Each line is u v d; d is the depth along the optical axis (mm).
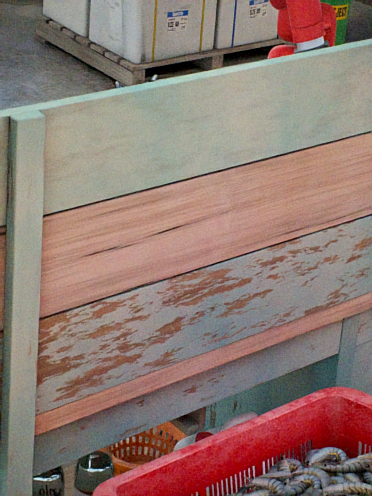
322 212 2397
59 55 6419
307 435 2420
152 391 2293
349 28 7309
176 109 2073
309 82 2259
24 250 1928
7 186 1901
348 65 2313
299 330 2465
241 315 2340
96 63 6233
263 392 2861
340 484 2231
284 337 2442
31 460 2076
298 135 2285
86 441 2224
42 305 2019
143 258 2131
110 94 1979
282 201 2313
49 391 2088
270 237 2323
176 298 2213
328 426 2451
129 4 5993
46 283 2010
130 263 2115
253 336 2381
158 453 3067
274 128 2238
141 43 6022
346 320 2599
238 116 2171
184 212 2159
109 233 2063
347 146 2383
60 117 1924
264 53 6773
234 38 6405
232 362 2413
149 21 6013
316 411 2430
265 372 2487
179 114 2080
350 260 2499
